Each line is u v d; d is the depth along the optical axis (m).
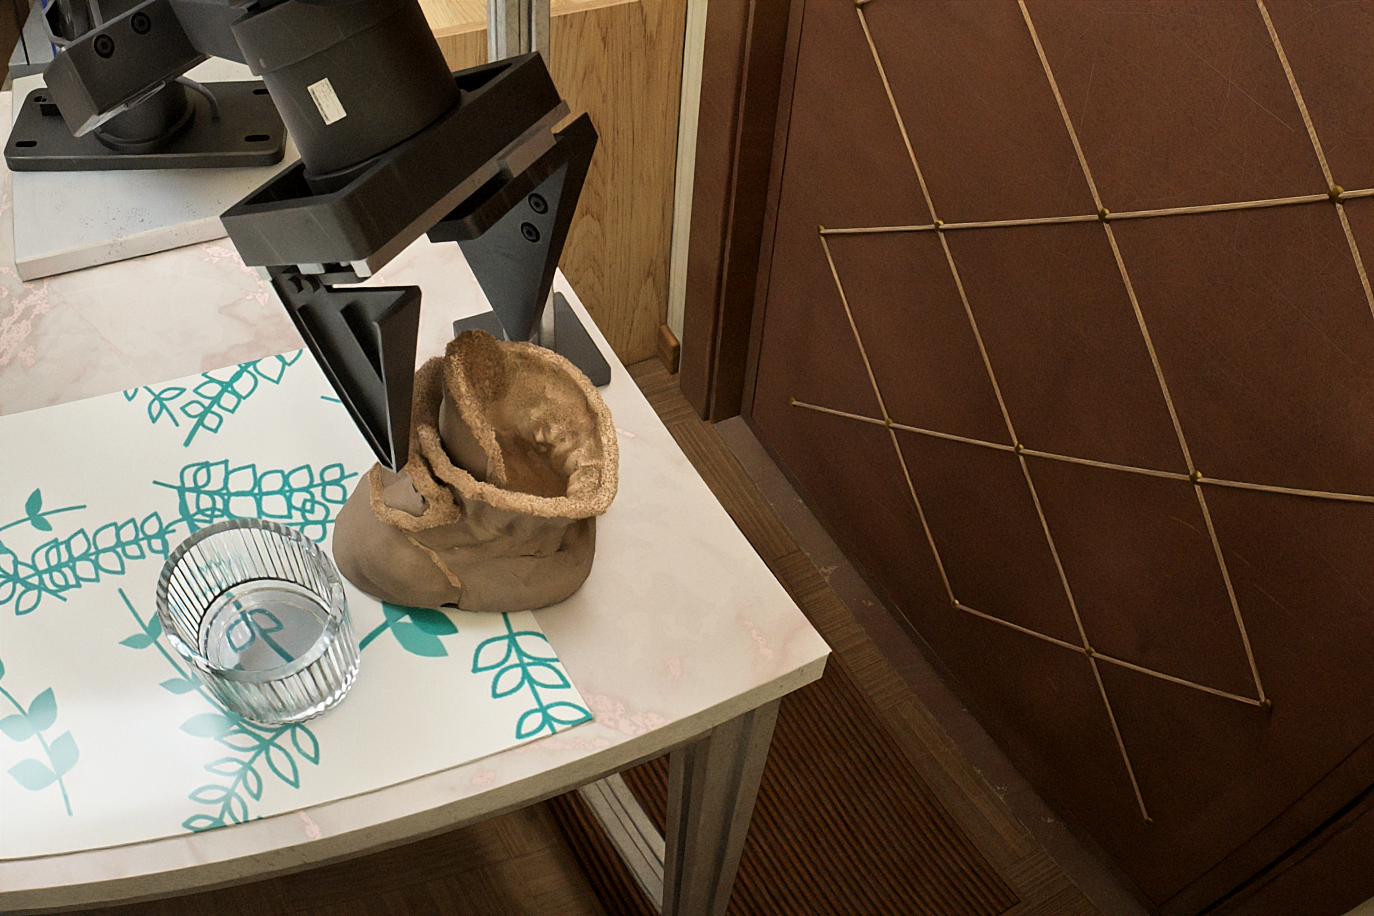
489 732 0.354
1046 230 0.851
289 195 0.346
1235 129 0.679
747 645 0.411
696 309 1.363
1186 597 0.760
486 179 0.340
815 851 0.902
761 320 1.327
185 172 0.587
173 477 0.424
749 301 1.336
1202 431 0.732
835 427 1.201
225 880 0.282
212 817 0.288
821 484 1.257
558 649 0.397
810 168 1.151
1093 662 0.861
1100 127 0.785
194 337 0.503
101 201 0.551
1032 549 0.923
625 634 0.408
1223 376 0.711
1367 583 0.610
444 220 0.329
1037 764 0.961
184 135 0.600
